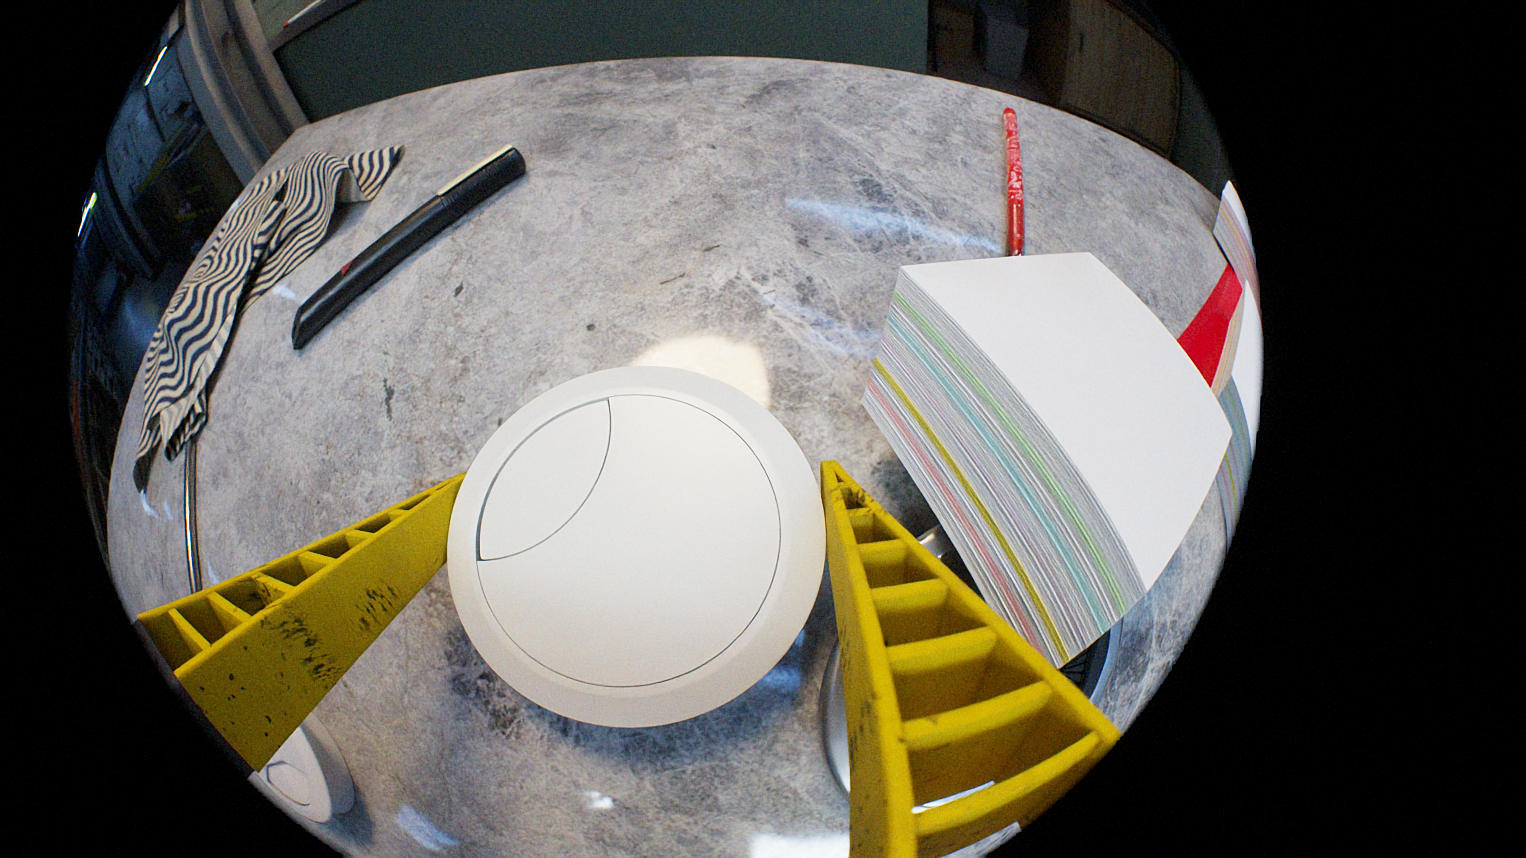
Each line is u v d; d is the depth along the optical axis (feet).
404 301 0.719
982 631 0.167
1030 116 0.734
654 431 0.432
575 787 0.338
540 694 0.327
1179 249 0.506
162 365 0.727
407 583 0.350
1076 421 0.231
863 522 0.310
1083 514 0.199
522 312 0.657
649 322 0.610
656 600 0.354
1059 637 0.200
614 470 0.419
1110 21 2.927
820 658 0.380
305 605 0.238
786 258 0.628
